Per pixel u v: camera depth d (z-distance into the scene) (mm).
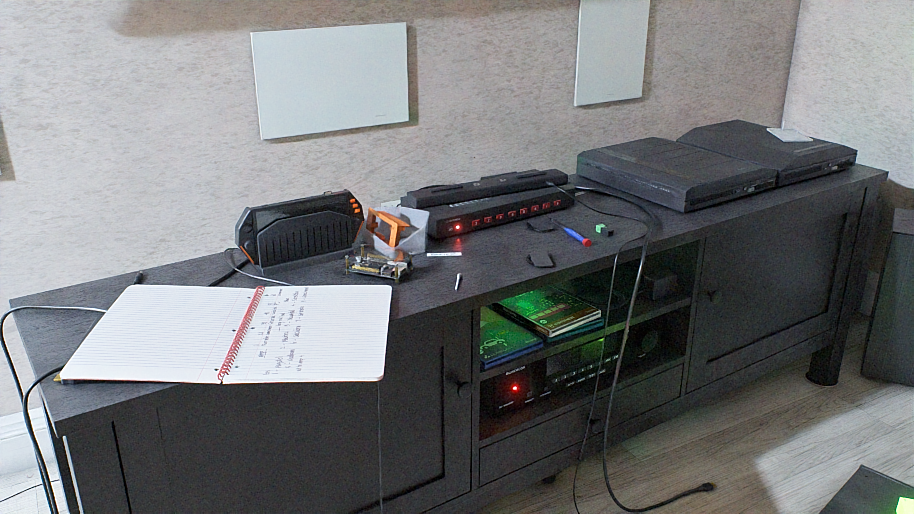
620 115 2324
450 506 1456
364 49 1871
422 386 1331
